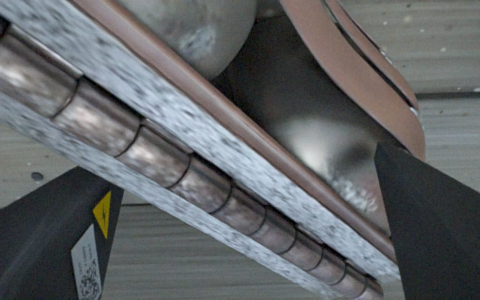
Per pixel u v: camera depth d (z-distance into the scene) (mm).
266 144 82
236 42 93
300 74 112
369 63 120
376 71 120
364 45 115
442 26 166
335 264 113
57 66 65
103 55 63
